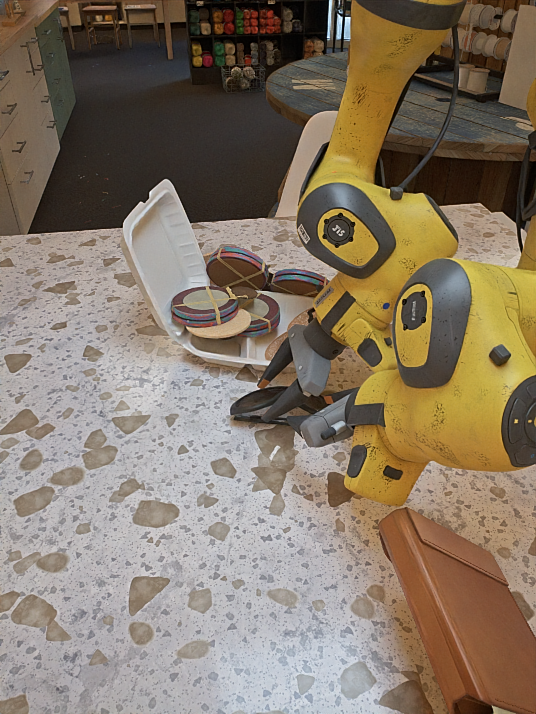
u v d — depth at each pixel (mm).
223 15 5673
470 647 427
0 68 2771
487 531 649
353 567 613
